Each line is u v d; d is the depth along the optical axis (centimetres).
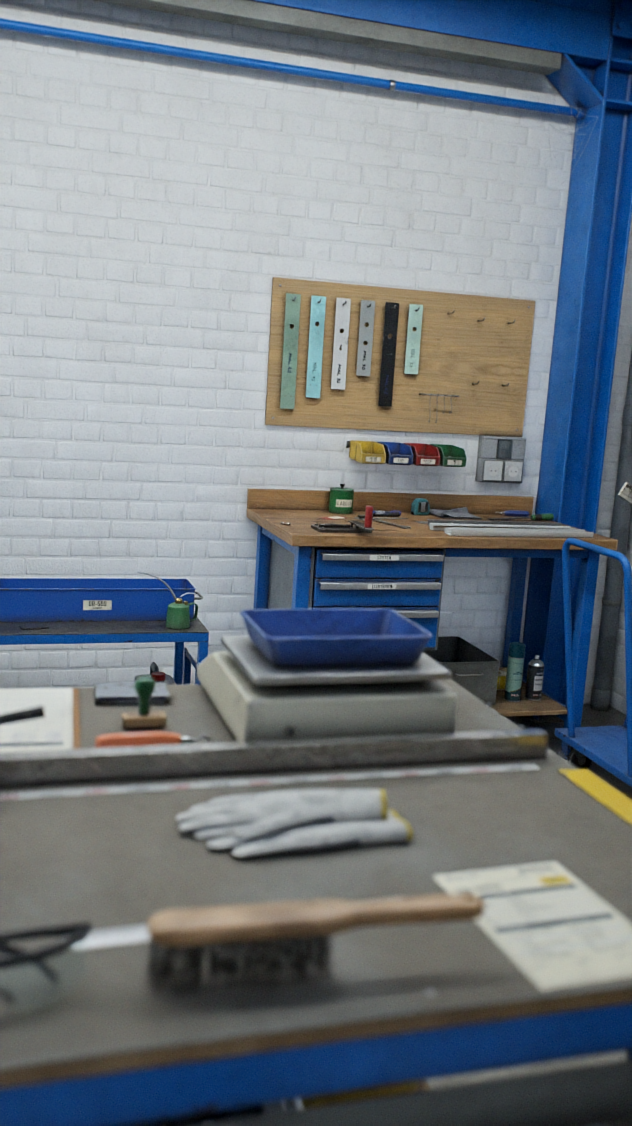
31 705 154.2
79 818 118.1
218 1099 82.6
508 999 88.7
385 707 142.9
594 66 431.0
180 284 410.3
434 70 423.9
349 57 413.3
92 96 388.8
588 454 463.5
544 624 465.1
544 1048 91.0
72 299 400.2
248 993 87.1
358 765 138.5
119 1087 79.9
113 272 402.3
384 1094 161.5
